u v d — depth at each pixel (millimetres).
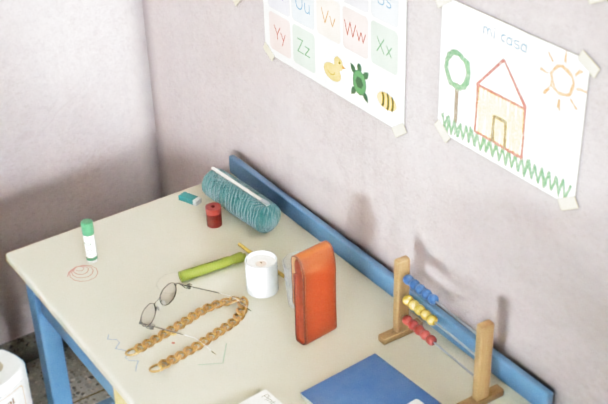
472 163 1697
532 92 1534
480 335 1658
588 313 1587
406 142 1823
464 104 1664
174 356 1843
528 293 1685
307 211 2137
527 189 1611
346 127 1958
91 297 1994
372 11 1781
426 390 1764
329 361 1829
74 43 2440
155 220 2200
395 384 1766
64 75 2459
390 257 1975
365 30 1814
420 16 1688
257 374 1807
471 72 1628
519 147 1593
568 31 1445
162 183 2727
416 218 1869
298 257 1783
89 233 2049
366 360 1816
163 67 2508
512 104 1576
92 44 2466
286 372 1810
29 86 2422
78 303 1980
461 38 1622
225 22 2201
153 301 1979
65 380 2255
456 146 1717
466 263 1792
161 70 2522
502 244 1700
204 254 2097
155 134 2661
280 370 1814
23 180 2511
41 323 2162
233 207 2162
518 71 1544
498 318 1768
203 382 1795
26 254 2113
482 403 1727
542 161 1562
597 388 1623
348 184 2013
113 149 2612
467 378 1785
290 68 2052
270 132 2192
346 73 1900
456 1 1605
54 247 2130
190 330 1907
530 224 1630
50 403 2284
